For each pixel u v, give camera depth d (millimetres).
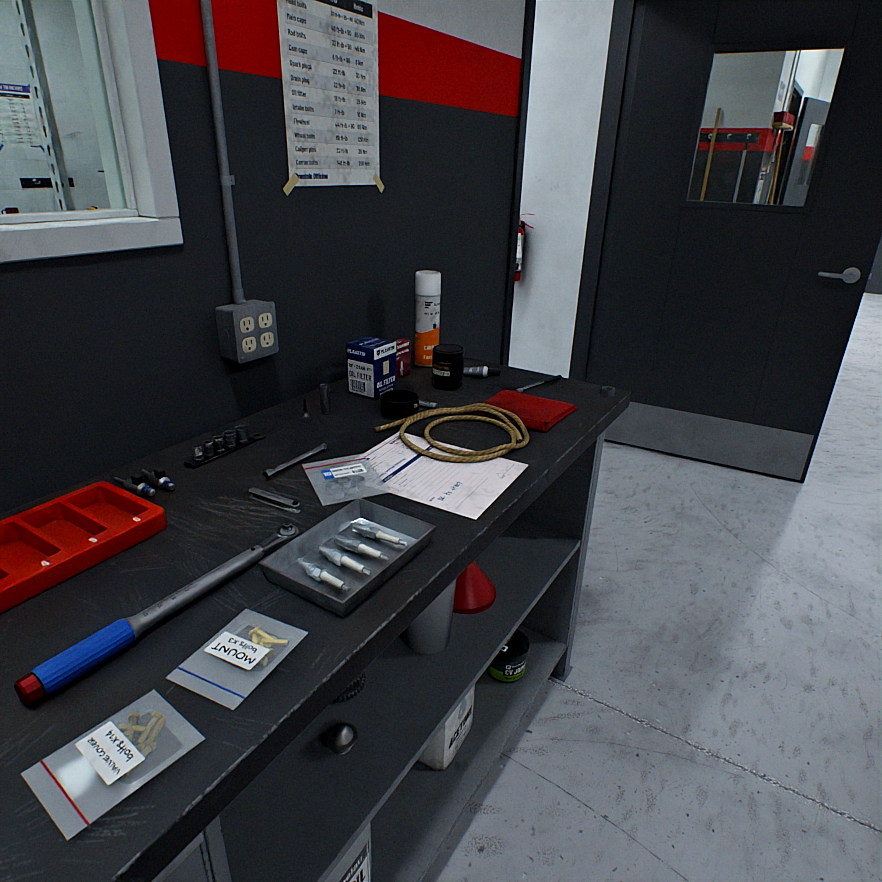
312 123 1259
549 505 1618
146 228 1010
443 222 1757
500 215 2033
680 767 1569
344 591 765
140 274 1027
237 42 1073
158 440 1135
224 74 1067
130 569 800
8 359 889
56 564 757
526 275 3739
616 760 1582
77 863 469
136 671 643
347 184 1386
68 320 947
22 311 889
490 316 2152
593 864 1346
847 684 1840
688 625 2057
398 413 1271
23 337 899
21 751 554
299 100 1216
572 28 3142
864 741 1657
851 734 1676
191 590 733
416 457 1123
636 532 2571
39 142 4687
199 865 603
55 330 934
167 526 894
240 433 1132
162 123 989
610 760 1582
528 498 1041
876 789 1529
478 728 1484
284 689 627
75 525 879
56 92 4703
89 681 629
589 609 2117
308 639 693
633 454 3265
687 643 1979
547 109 3343
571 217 3474
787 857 1371
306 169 1275
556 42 3205
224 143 1078
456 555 849
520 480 1054
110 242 966
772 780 1542
